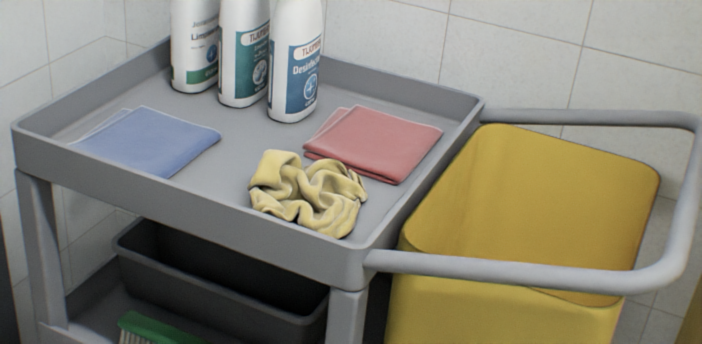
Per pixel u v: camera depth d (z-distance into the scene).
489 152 1.238
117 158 1.122
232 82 1.265
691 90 1.173
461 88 1.329
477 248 1.329
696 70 1.158
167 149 1.151
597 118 1.172
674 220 0.892
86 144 1.144
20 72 1.435
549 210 1.247
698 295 1.214
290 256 0.971
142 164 1.114
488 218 1.298
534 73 1.265
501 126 1.217
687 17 1.133
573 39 1.216
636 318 1.373
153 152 1.142
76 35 1.537
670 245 0.847
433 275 0.904
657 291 1.335
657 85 1.191
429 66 1.337
